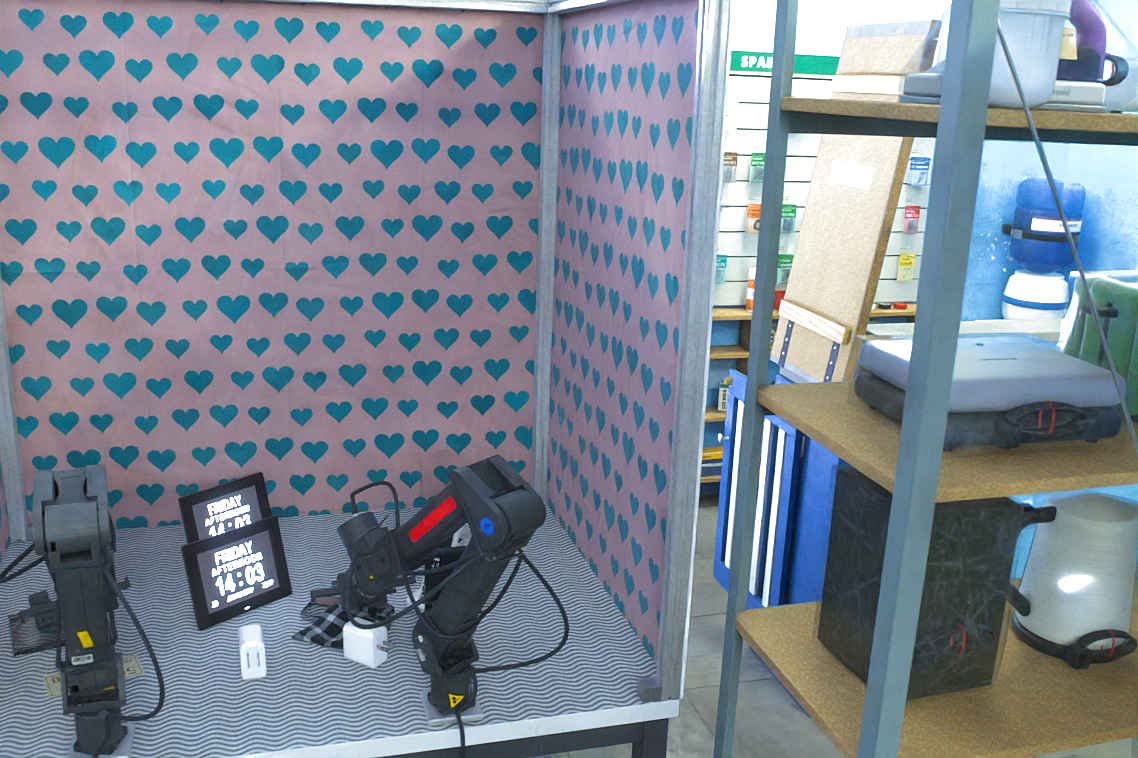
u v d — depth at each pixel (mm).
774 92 1309
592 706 1577
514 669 1670
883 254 2567
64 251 1951
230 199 2009
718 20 1343
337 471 2214
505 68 2086
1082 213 4440
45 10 1835
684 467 1497
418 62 2037
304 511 2218
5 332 1951
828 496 2757
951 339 1019
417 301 2164
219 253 2031
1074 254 1035
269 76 1969
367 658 1648
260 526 1838
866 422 1280
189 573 1731
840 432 1239
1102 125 1008
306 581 1933
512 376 2264
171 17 1895
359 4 1969
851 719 1258
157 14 1887
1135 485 2956
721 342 4302
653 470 1675
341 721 1515
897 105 1059
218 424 2119
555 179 2144
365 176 2068
